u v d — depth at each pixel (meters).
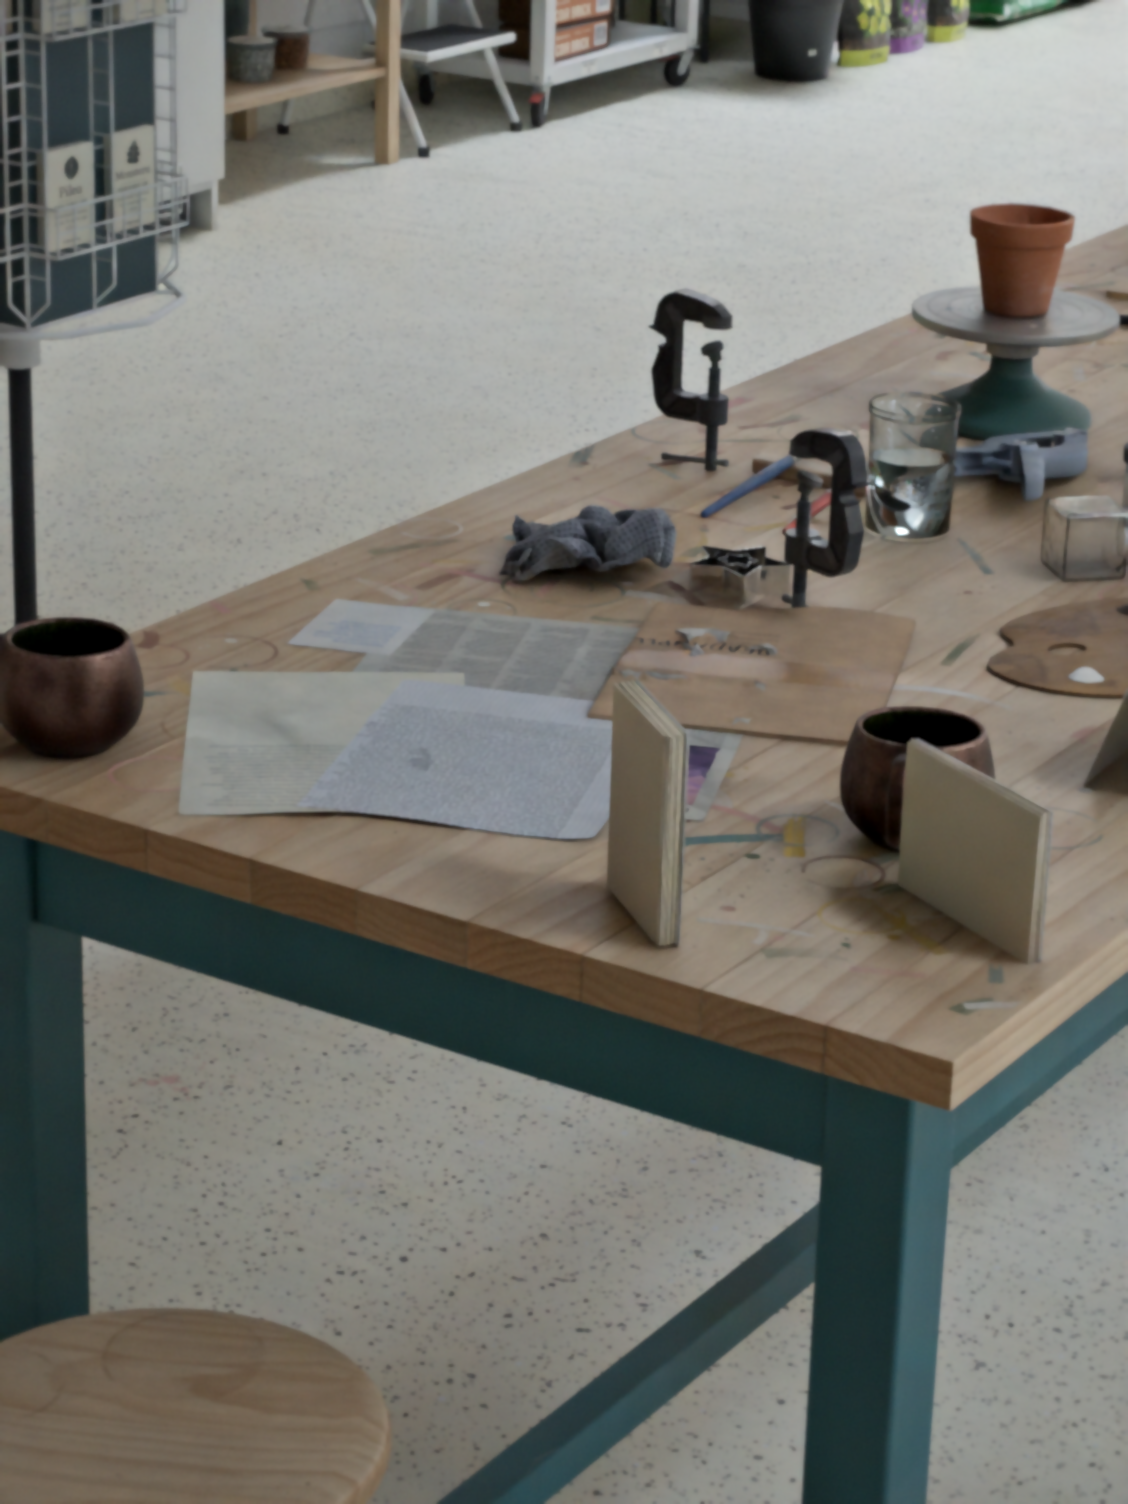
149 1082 3.886
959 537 3.232
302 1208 3.634
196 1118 3.811
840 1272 2.394
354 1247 3.563
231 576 5.479
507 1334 3.415
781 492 3.345
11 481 4.839
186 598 5.378
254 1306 3.450
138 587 5.419
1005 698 2.847
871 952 2.387
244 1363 2.468
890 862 2.531
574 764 2.684
